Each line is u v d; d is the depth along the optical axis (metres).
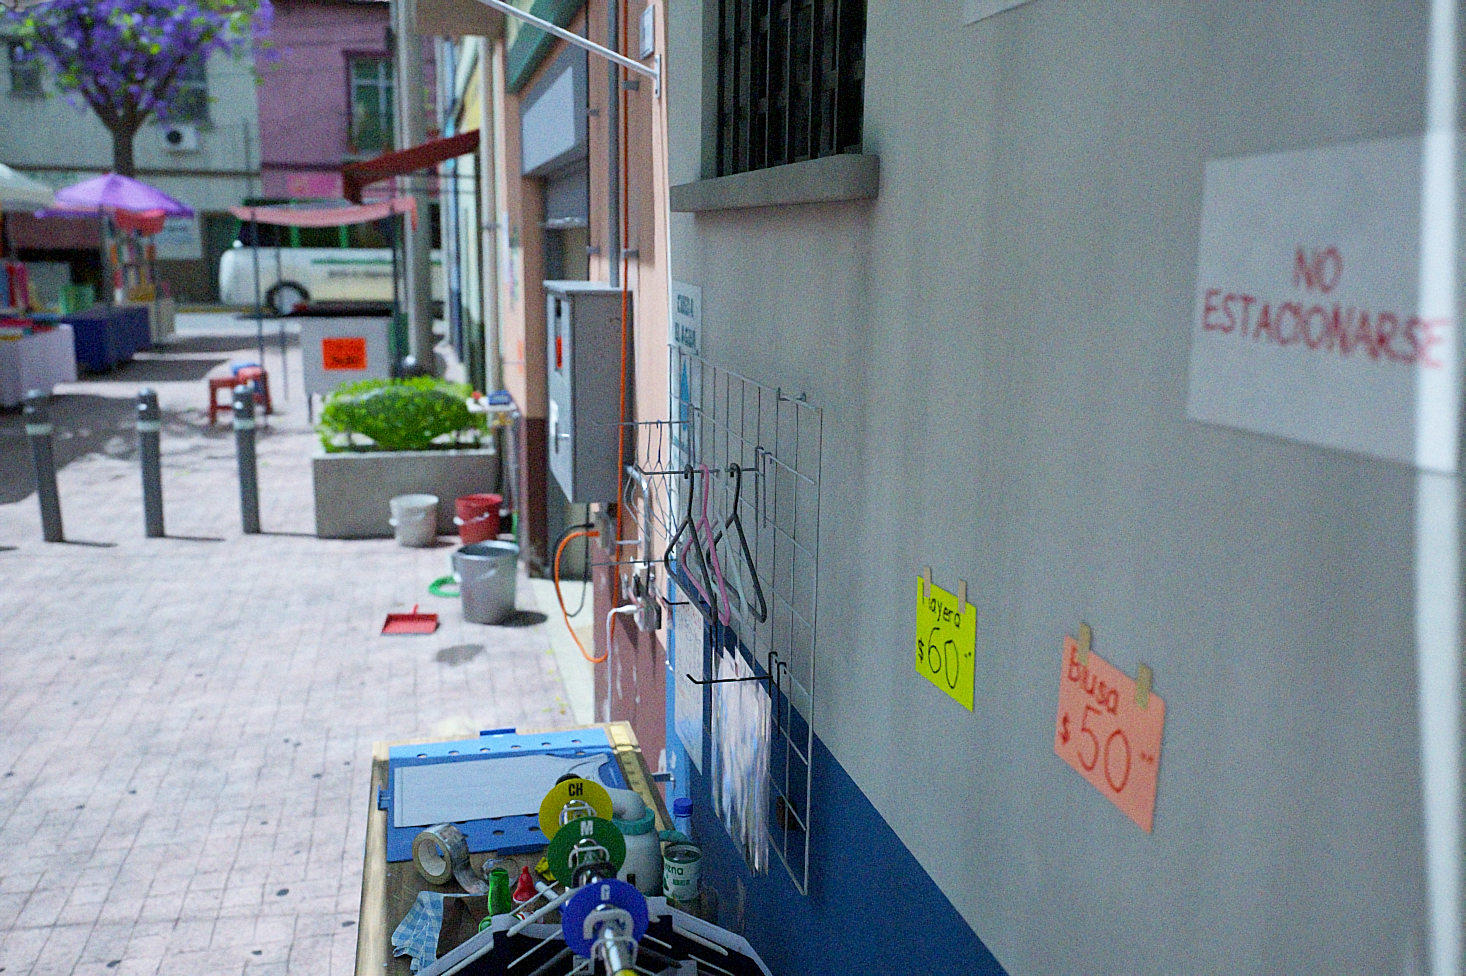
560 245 6.366
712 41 2.311
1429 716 0.679
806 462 1.769
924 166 1.323
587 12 3.549
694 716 2.207
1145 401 0.935
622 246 3.277
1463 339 0.647
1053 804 1.097
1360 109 0.713
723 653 2.195
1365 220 0.710
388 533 7.631
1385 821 0.714
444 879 2.082
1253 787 0.828
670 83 2.598
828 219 1.637
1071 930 1.074
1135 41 0.931
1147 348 0.930
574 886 1.255
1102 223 0.985
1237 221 0.821
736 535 2.184
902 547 1.424
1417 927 0.693
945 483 1.300
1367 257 0.710
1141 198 0.931
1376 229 0.703
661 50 2.678
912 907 1.433
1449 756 0.667
